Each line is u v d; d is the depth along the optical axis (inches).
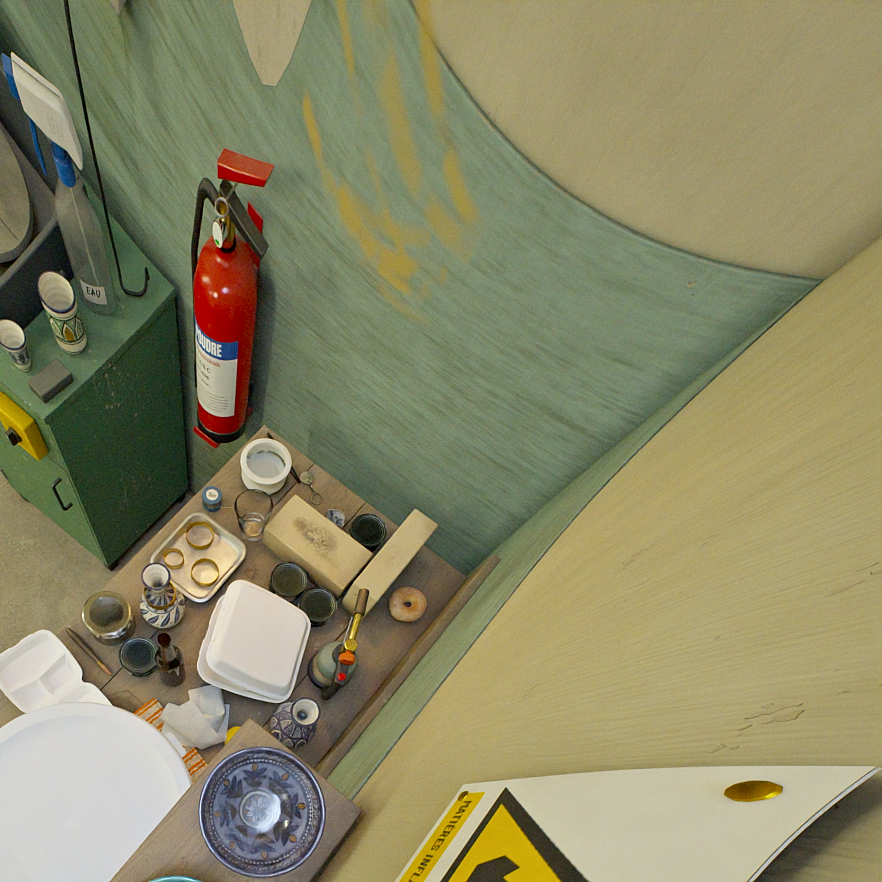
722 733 8.53
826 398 17.54
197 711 39.25
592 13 31.28
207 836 18.16
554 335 35.68
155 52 44.01
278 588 42.01
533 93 32.61
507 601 27.77
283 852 18.97
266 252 44.19
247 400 53.36
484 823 11.43
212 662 36.40
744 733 8.31
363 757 29.65
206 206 45.97
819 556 10.94
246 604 37.09
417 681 32.69
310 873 20.27
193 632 41.92
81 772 26.11
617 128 31.76
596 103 31.81
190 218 47.62
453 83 33.86
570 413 37.71
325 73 37.14
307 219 40.80
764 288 32.13
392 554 39.57
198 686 40.87
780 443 16.80
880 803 6.80
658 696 10.23
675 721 9.36
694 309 33.02
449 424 43.17
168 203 48.51
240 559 42.83
